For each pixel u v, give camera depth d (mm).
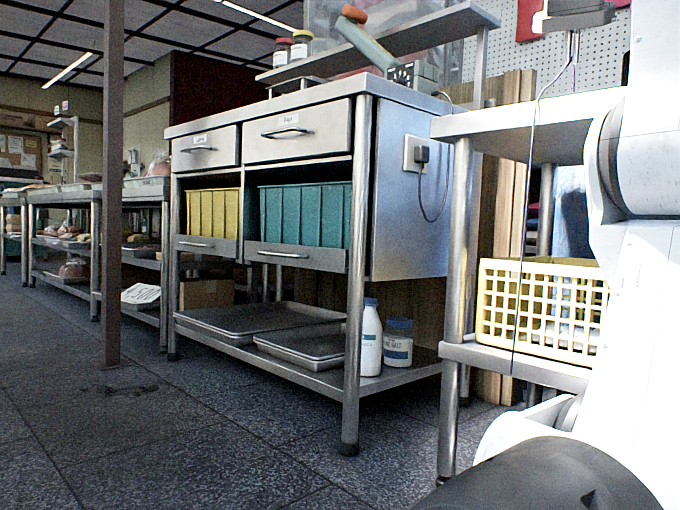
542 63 2401
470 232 1338
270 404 1372
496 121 824
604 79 2163
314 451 1098
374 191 1060
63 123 4000
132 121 7544
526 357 855
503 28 2510
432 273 1225
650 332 482
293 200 1263
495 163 1449
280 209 1296
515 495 300
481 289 930
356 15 1399
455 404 942
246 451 1084
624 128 504
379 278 1083
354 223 1051
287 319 1846
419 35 1437
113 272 1638
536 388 1222
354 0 2578
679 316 470
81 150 8288
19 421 1193
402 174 1112
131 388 1455
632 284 511
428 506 312
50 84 7353
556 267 826
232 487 935
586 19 755
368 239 1150
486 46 1358
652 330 481
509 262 887
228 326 1679
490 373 1457
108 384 1482
